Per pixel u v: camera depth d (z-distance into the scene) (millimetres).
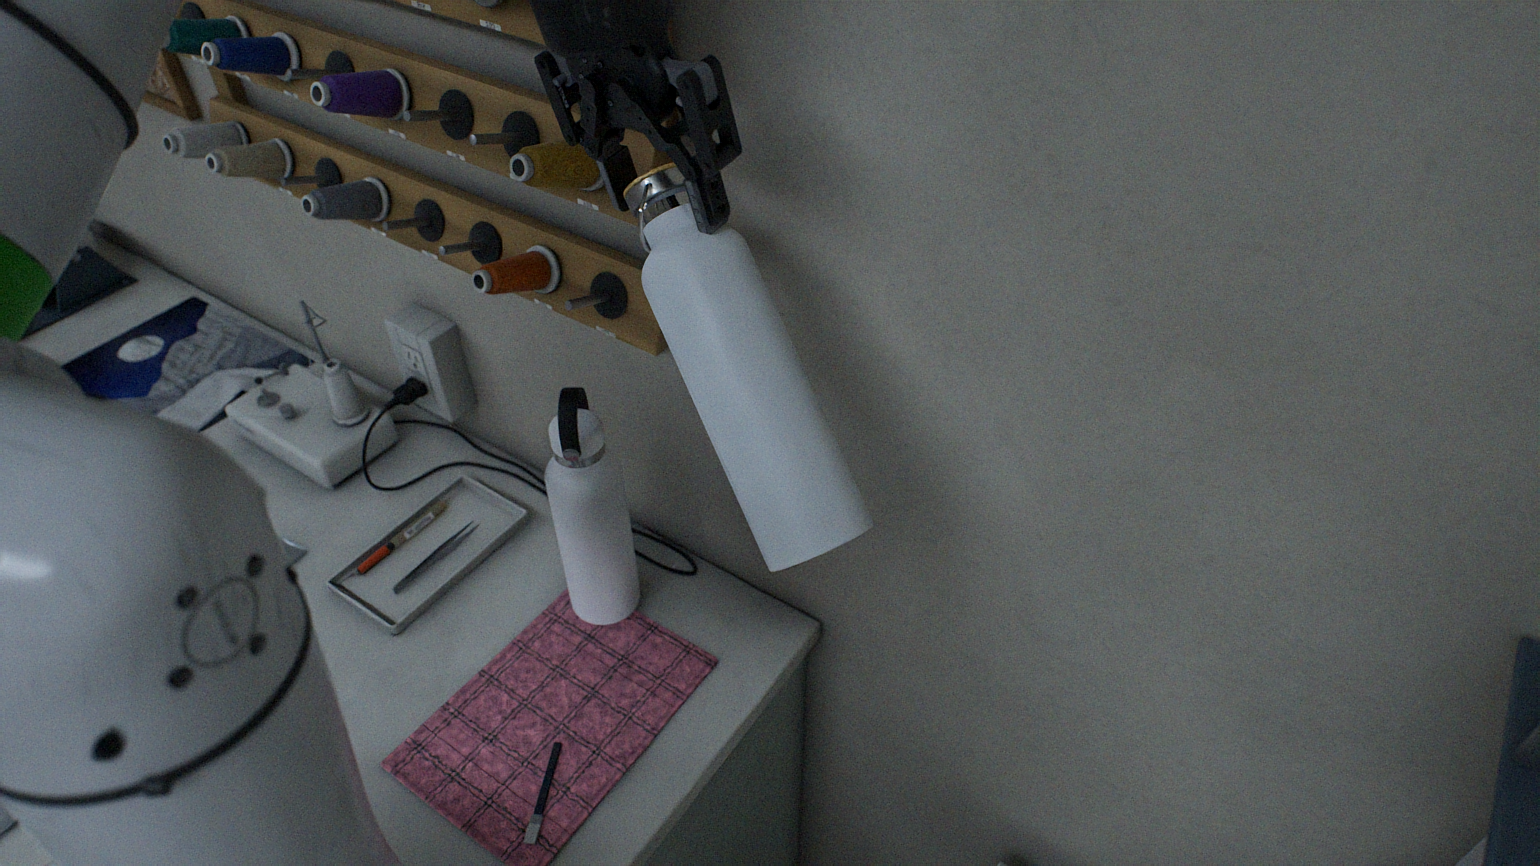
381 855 431
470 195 932
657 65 536
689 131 576
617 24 518
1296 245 546
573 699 967
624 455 1079
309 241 1216
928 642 955
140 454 276
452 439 1249
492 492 1158
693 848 1022
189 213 1373
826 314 782
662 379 958
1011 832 1067
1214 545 695
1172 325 617
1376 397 569
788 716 1122
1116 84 552
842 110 665
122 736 287
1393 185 502
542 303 910
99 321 1442
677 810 896
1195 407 641
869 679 1054
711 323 599
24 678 261
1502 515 566
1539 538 562
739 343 599
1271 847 841
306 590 1075
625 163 639
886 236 704
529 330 1045
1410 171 494
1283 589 683
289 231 1231
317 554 1112
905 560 903
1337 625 674
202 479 285
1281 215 542
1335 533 635
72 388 360
